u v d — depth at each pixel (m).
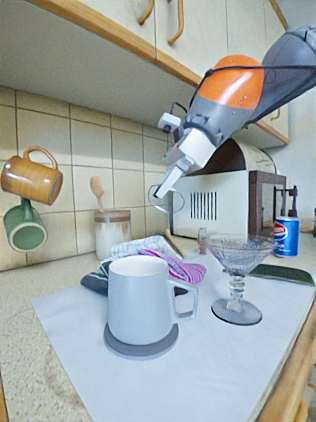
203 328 0.270
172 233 0.959
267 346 0.229
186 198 0.830
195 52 0.513
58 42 0.354
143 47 0.393
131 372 0.201
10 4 0.264
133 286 0.218
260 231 0.651
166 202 0.919
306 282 0.379
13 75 0.442
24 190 0.353
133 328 0.219
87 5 0.309
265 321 0.277
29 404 0.164
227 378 0.189
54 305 0.337
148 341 0.221
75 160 0.624
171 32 0.448
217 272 0.470
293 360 0.205
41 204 0.564
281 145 1.208
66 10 0.288
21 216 0.391
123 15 0.357
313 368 0.684
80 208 0.645
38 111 0.542
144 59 0.424
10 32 0.318
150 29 0.404
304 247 0.656
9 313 0.312
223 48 0.611
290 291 0.361
